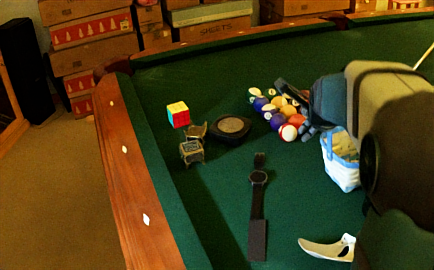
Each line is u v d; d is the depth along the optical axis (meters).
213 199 0.903
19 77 2.402
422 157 0.180
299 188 0.912
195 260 0.712
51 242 1.740
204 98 1.290
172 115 1.123
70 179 2.134
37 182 2.123
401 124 0.196
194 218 0.857
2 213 1.909
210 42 1.595
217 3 2.580
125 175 0.931
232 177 0.962
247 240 0.795
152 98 1.316
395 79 0.273
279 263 0.739
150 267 0.703
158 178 0.914
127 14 2.353
